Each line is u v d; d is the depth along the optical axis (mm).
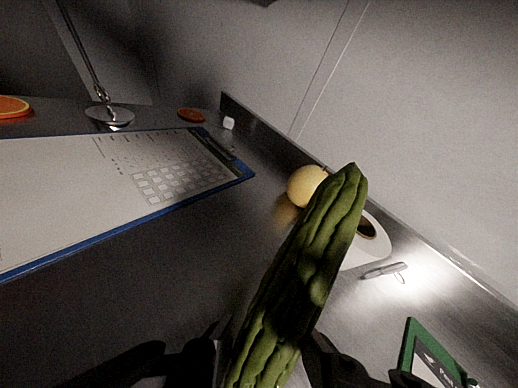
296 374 126
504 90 154
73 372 95
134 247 151
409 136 216
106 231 151
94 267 132
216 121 426
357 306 183
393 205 260
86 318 111
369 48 214
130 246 151
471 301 209
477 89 164
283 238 218
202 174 251
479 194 189
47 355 96
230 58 417
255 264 179
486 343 205
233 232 199
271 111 379
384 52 205
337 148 294
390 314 189
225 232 195
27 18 732
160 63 804
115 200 174
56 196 157
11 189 149
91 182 180
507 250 188
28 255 121
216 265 164
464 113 176
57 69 816
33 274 117
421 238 229
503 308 189
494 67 153
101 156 211
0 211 134
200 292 143
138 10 766
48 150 191
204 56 501
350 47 228
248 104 430
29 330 100
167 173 228
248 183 280
